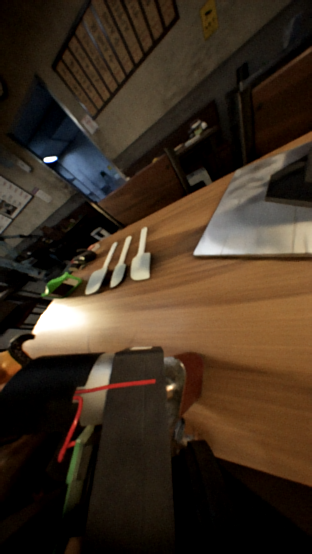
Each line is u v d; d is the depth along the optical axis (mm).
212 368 109
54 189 2380
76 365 55
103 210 537
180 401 75
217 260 179
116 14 1096
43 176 2190
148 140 1800
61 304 349
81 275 415
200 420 94
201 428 91
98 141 1807
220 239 190
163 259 245
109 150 1894
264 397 86
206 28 1153
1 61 1284
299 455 69
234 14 1105
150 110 1566
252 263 151
